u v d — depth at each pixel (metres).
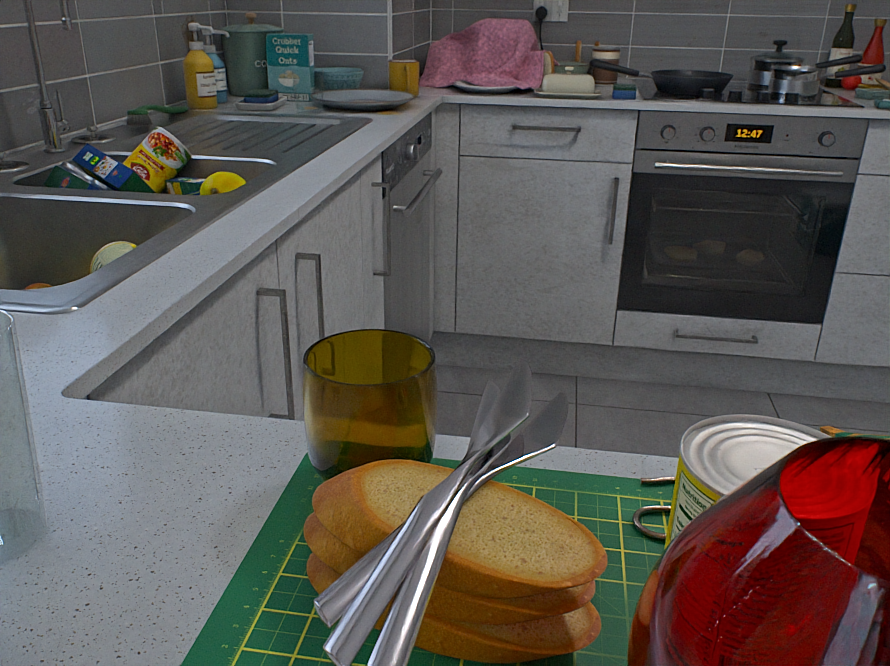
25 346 0.662
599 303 2.403
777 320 2.347
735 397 2.450
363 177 1.504
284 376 1.145
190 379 0.846
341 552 0.377
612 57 2.438
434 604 0.348
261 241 0.964
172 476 0.492
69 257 1.143
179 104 1.976
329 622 0.293
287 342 1.039
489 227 2.364
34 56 1.327
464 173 2.311
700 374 2.495
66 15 1.237
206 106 1.901
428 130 2.137
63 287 0.784
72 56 1.552
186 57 1.867
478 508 0.361
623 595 0.397
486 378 2.544
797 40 2.559
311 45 2.027
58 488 0.478
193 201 1.098
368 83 2.225
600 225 2.307
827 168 2.143
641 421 2.306
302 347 1.217
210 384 0.897
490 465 0.387
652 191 2.244
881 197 2.151
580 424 2.285
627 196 2.261
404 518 0.355
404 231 1.937
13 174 1.233
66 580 0.405
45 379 0.608
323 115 1.845
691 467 0.326
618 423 2.293
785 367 2.441
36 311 0.728
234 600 0.390
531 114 2.214
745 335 2.369
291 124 1.764
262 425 0.550
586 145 2.223
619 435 2.232
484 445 0.375
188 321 0.831
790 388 2.465
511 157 2.286
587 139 2.216
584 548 0.335
